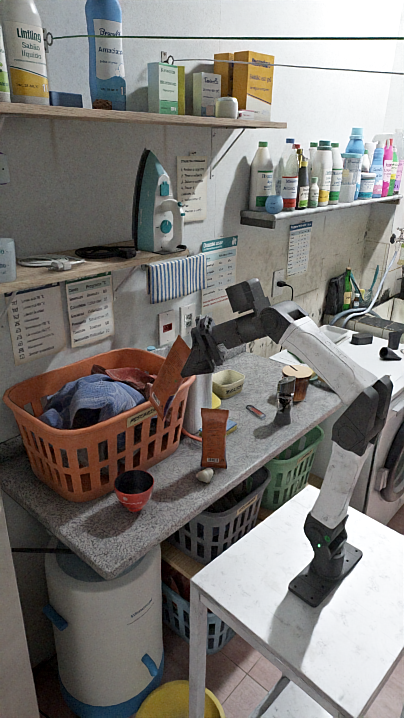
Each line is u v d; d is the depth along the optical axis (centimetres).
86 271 121.2
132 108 143.8
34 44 105.9
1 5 100.7
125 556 112.0
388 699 171.4
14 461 143.9
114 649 146.6
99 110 111.8
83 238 143.6
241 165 186.4
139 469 138.4
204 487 134.7
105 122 138.5
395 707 169.1
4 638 104.2
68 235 139.6
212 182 177.3
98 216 145.3
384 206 273.7
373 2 222.0
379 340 246.4
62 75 125.7
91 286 149.7
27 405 145.3
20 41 103.4
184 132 161.0
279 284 225.0
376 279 282.1
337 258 265.8
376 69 240.4
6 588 100.8
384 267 283.4
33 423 118.7
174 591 178.6
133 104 143.6
